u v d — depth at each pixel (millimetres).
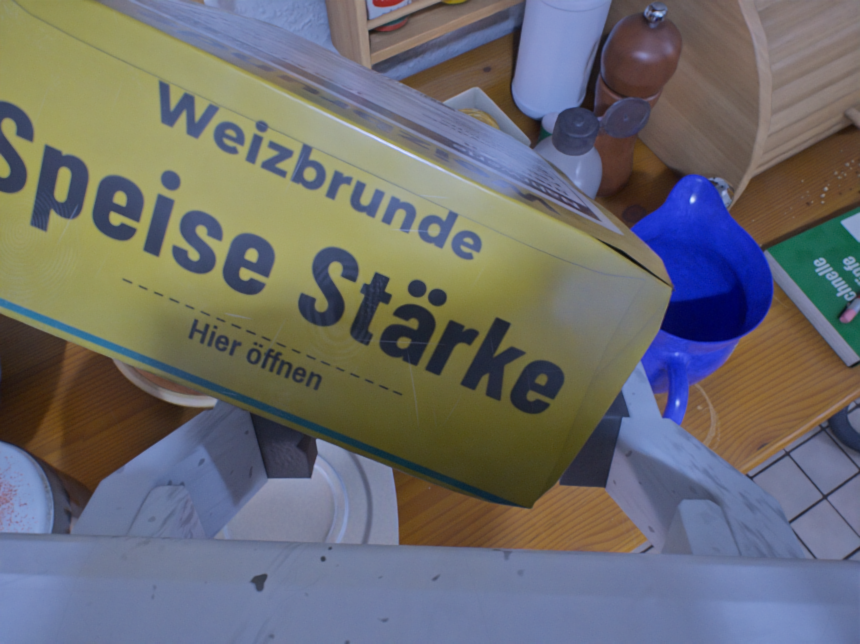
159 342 84
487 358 83
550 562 70
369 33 510
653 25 421
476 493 91
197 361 85
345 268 79
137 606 66
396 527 377
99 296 82
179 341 84
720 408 465
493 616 64
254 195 76
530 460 89
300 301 81
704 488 86
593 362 83
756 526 81
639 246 88
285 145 73
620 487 105
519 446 88
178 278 80
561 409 86
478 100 575
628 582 67
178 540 74
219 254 79
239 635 63
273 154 74
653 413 99
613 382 84
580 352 82
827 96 496
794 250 506
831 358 481
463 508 435
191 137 73
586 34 496
